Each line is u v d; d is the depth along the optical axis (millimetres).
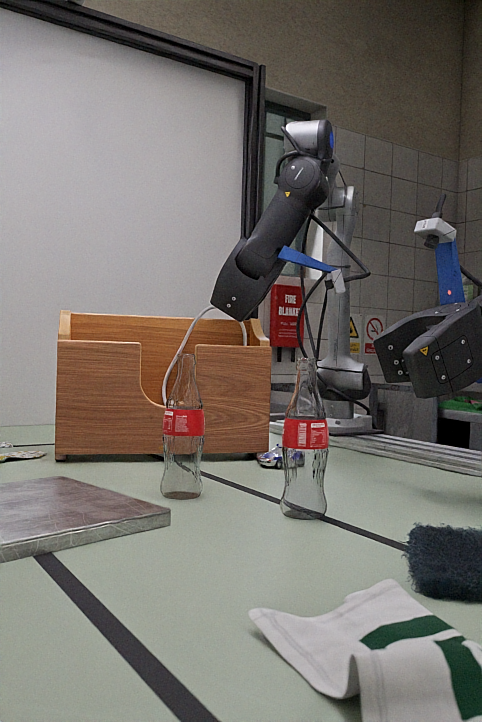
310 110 3178
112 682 345
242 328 1065
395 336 802
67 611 435
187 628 415
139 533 623
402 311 3453
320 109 3157
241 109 1694
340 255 1253
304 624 396
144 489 816
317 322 3124
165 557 554
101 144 1490
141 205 1549
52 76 1424
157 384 1087
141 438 1004
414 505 775
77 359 977
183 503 749
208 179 1647
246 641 399
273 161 5159
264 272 1025
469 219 3605
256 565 540
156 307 1580
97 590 474
